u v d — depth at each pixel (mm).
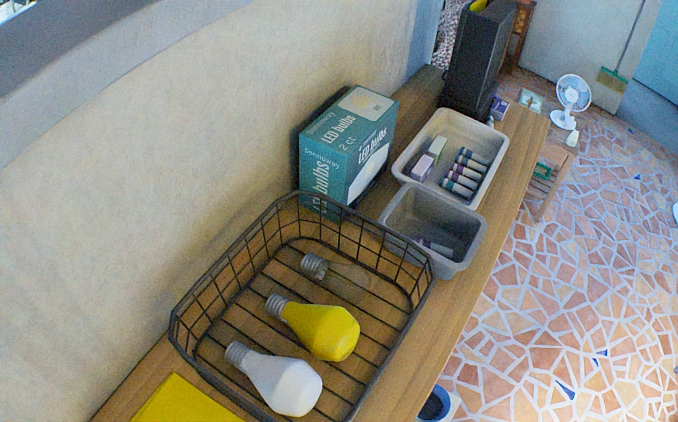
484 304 2193
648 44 3663
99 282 340
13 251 242
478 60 636
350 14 501
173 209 393
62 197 268
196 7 280
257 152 477
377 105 544
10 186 222
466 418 1820
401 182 611
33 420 311
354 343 434
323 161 510
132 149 312
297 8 405
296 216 583
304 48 455
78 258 306
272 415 422
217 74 358
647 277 2339
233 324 483
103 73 240
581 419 1794
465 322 499
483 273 543
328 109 533
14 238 240
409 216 586
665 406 1794
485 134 686
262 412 349
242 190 487
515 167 671
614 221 2620
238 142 437
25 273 259
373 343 479
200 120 369
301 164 536
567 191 2758
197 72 335
